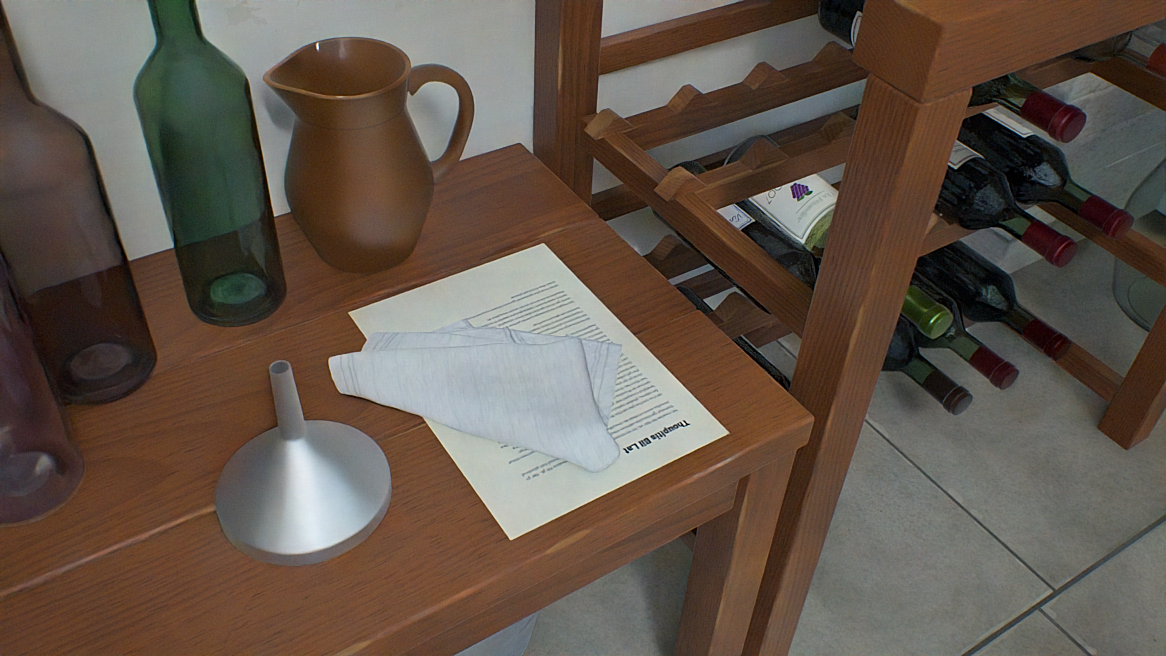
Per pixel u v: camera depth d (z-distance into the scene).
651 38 1.016
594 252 0.893
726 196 0.933
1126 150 1.508
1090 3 0.637
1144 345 1.223
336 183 0.786
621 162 0.952
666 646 1.067
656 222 1.219
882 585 1.133
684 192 0.898
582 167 1.028
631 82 1.066
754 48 1.137
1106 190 1.560
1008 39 0.611
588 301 0.845
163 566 0.643
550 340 0.802
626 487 0.705
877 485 1.237
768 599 0.944
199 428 0.726
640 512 0.700
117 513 0.670
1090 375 1.301
